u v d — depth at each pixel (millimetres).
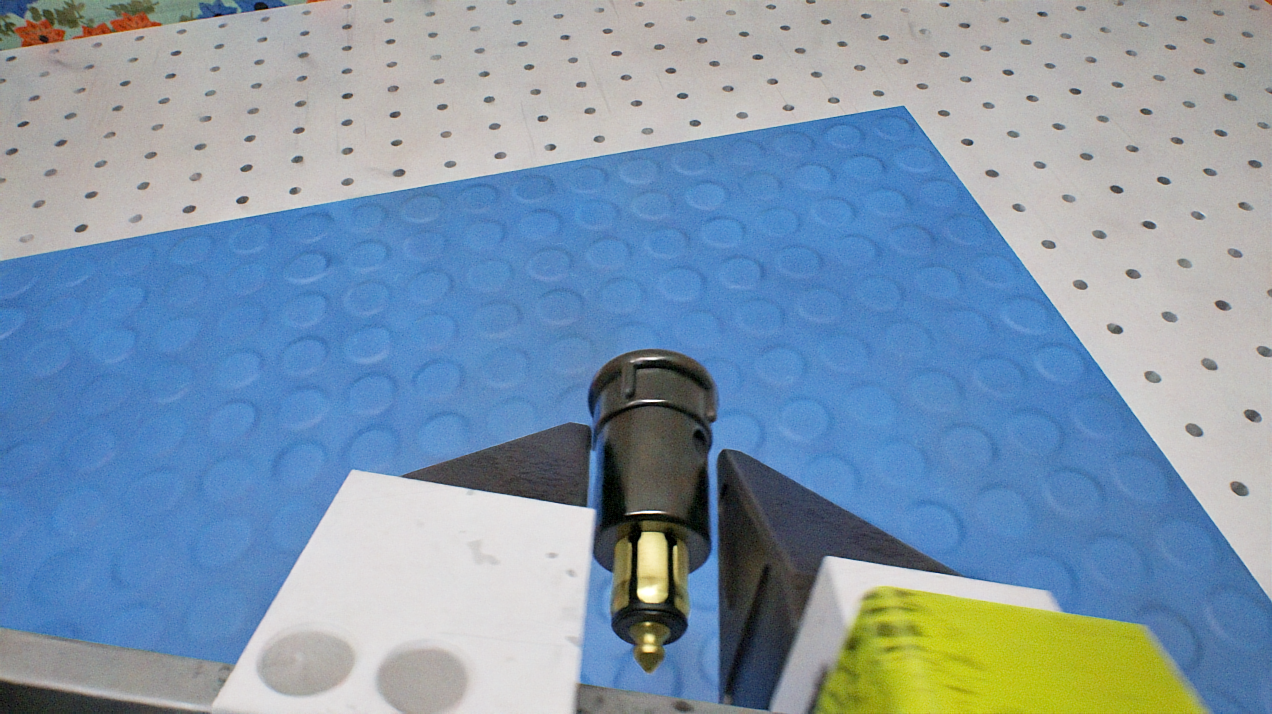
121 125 441
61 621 262
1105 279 347
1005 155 401
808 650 79
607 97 442
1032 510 276
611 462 134
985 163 398
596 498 133
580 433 134
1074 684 53
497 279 352
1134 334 328
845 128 412
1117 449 290
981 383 310
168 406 315
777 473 132
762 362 320
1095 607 254
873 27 479
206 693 68
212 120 441
